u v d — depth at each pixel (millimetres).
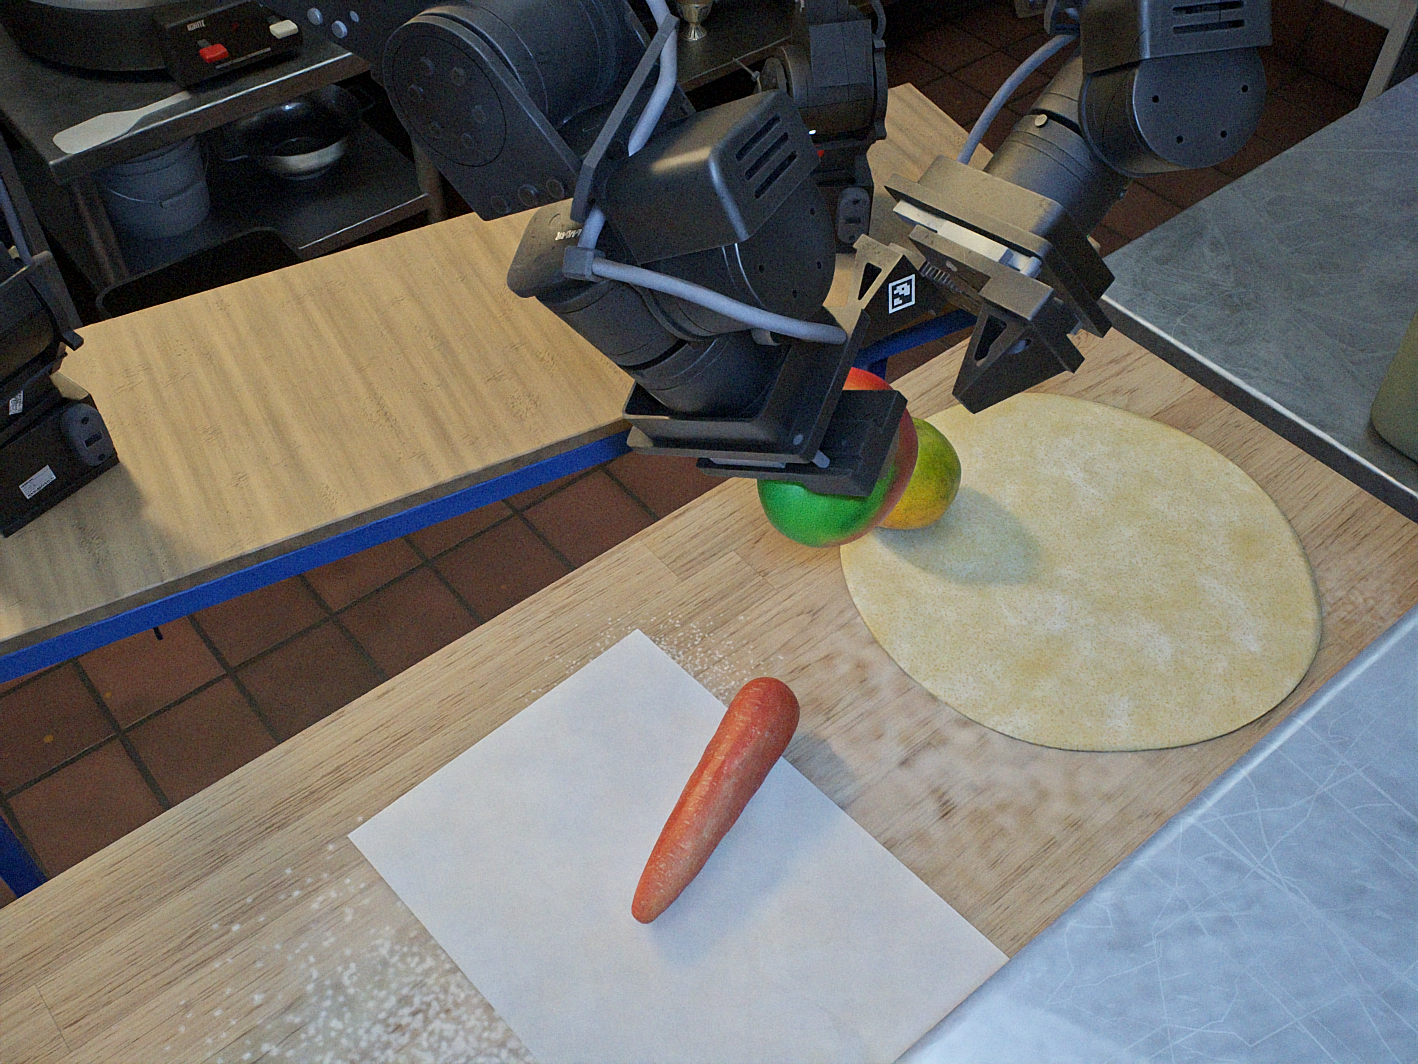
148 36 2008
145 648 1959
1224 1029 161
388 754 793
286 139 2522
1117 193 620
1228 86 552
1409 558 896
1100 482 935
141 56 2027
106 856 749
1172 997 163
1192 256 1103
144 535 970
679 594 872
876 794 778
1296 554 894
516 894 735
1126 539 902
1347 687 192
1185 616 860
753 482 936
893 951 715
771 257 478
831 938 720
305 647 1962
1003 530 906
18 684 1918
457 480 1013
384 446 1030
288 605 2011
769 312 476
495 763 788
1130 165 585
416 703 816
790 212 487
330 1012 693
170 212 2325
